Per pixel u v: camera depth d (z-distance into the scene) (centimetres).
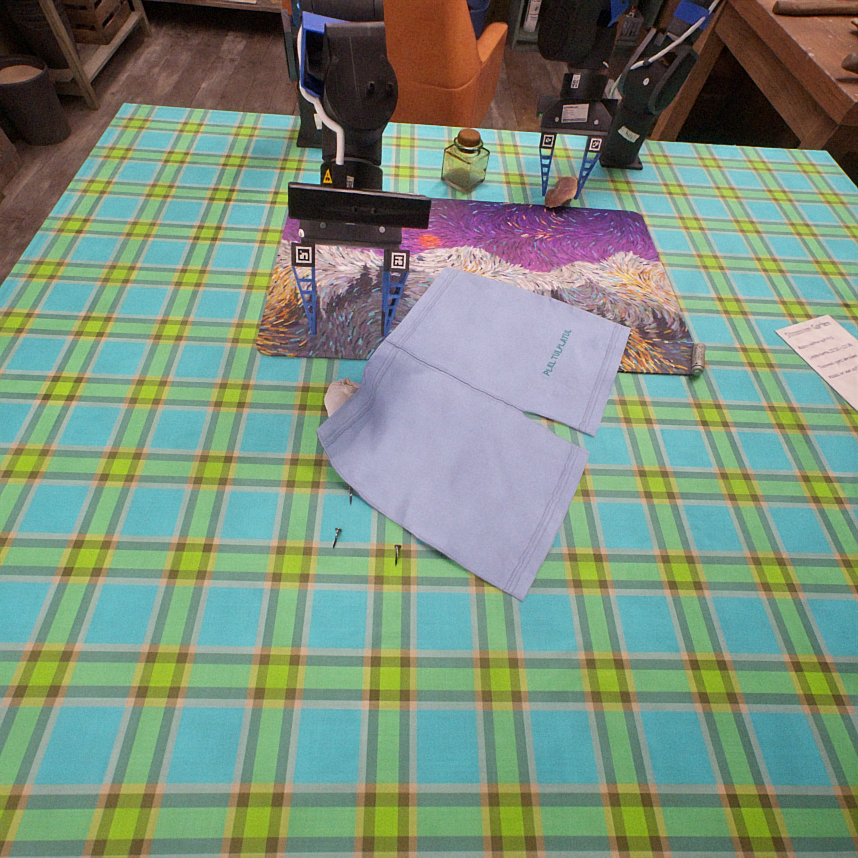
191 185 77.6
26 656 40.8
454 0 143.4
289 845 35.4
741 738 41.0
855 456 57.5
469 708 40.9
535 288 69.1
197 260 68.3
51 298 62.7
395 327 63.3
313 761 38.2
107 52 250.4
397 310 64.9
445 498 50.6
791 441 58.1
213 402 55.7
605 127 70.9
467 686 41.8
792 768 40.1
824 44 113.8
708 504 52.8
